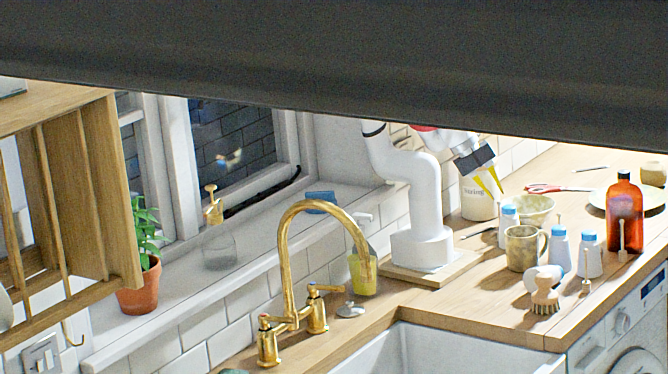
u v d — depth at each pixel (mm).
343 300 3331
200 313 2984
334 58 676
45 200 2493
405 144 3548
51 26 784
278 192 3445
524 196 3701
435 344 3243
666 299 3638
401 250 3431
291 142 3498
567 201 3817
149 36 743
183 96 770
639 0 576
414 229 3413
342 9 661
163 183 3126
